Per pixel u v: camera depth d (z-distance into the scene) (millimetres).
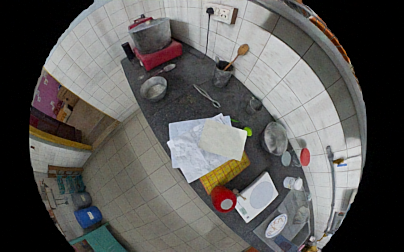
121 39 432
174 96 494
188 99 490
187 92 501
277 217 315
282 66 253
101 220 847
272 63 285
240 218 349
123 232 856
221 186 365
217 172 407
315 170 293
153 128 451
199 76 531
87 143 1229
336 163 129
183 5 278
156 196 1098
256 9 120
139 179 1144
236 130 451
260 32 210
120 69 696
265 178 366
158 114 468
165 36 385
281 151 378
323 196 207
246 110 475
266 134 451
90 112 1396
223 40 389
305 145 336
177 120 461
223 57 495
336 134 132
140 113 1376
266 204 333
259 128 459
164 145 432
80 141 1188
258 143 440
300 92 249
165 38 397
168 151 426
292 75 239
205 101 488
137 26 317
